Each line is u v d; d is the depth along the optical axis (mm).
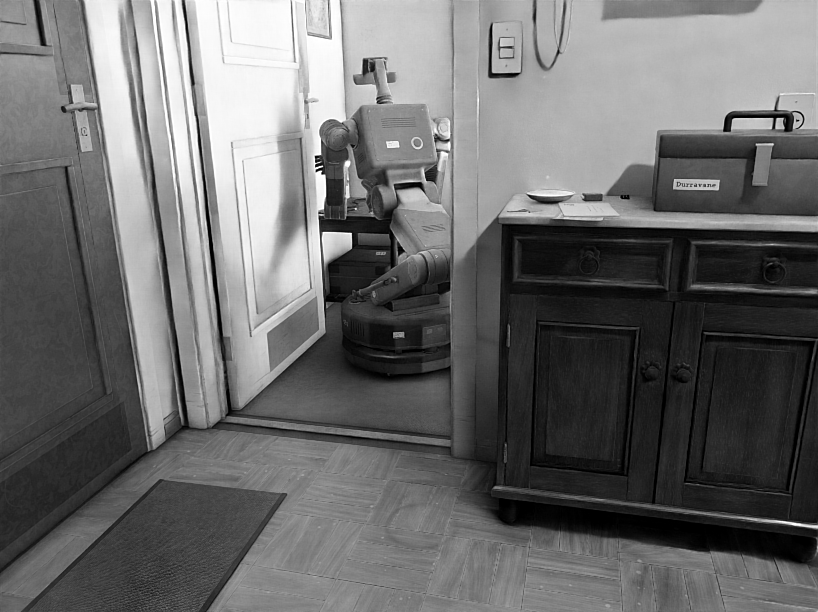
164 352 2135
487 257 1816
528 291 1493
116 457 1938
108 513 1779
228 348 2265
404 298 2613
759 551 1583
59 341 1690
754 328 1397
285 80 2532
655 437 1522
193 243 2066
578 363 1516
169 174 1966
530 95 1665
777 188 1369
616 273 1433
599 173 1680
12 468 1578
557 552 1593
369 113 2470
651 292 1427
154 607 1439
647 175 1653
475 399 1943
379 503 1799
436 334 2516
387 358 2520
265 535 1677
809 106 1517
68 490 1759
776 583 1480
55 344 1677
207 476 1945
